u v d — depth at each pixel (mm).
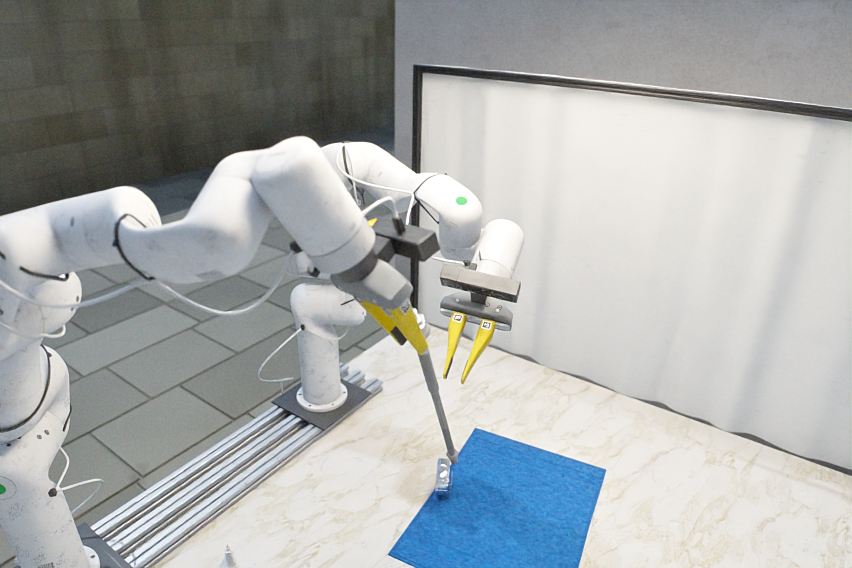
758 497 1223
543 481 1255
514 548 1095
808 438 1319
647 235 1371
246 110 6977
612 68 2095
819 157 1122
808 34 1715
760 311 1281
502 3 2248
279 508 1174
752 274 1272
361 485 1238
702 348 1396
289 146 560
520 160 1499
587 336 1575
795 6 1710
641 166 1326
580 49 2138
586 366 1611
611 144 1354
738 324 1328
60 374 873
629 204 1375
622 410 1493
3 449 809
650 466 1308
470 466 1293
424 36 2501
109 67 5515
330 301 1292
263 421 1373
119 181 5922
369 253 638
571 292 1545
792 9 1717
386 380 1590
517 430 1414
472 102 1524
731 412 1399
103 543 1034
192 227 536
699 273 1344
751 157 1192
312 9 7362
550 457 1324
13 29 4756
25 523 845
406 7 2502
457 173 1635
